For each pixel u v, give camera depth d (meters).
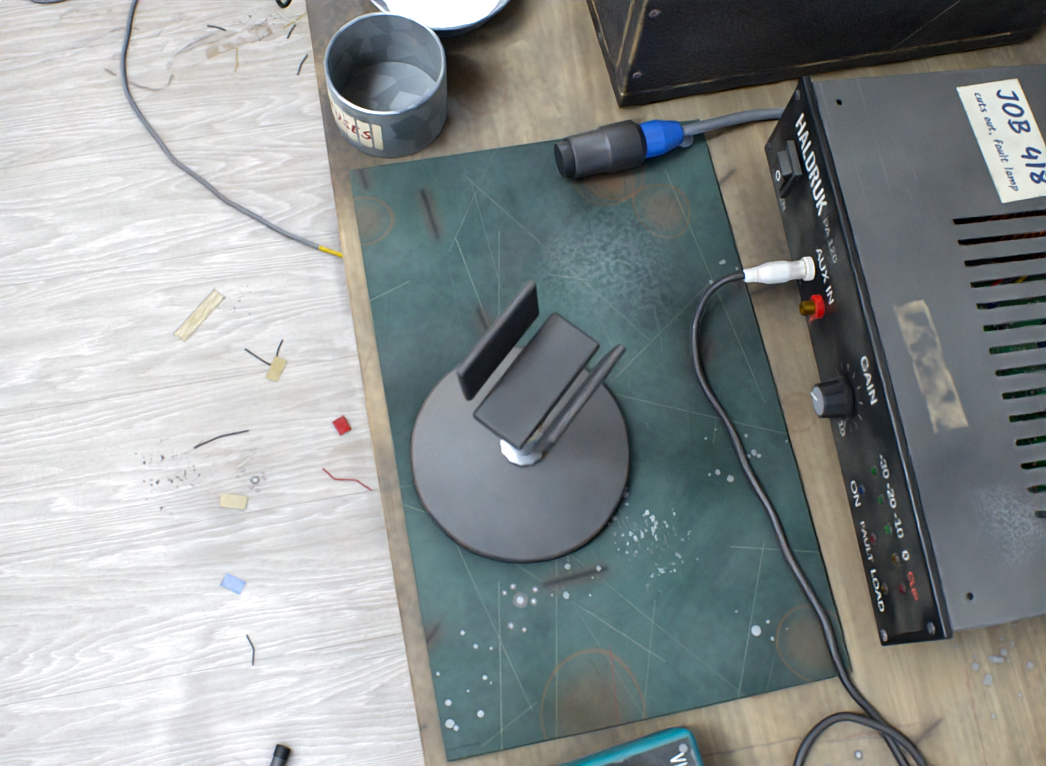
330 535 1.348
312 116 1.540
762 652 0.552
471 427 0.563
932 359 0.523
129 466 1.359
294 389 1.407
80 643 1.284
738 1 0.568
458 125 0.644
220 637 1.298
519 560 0.550
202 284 1.446
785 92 0.667
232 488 1.359
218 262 1.458
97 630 1.290
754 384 0.599
